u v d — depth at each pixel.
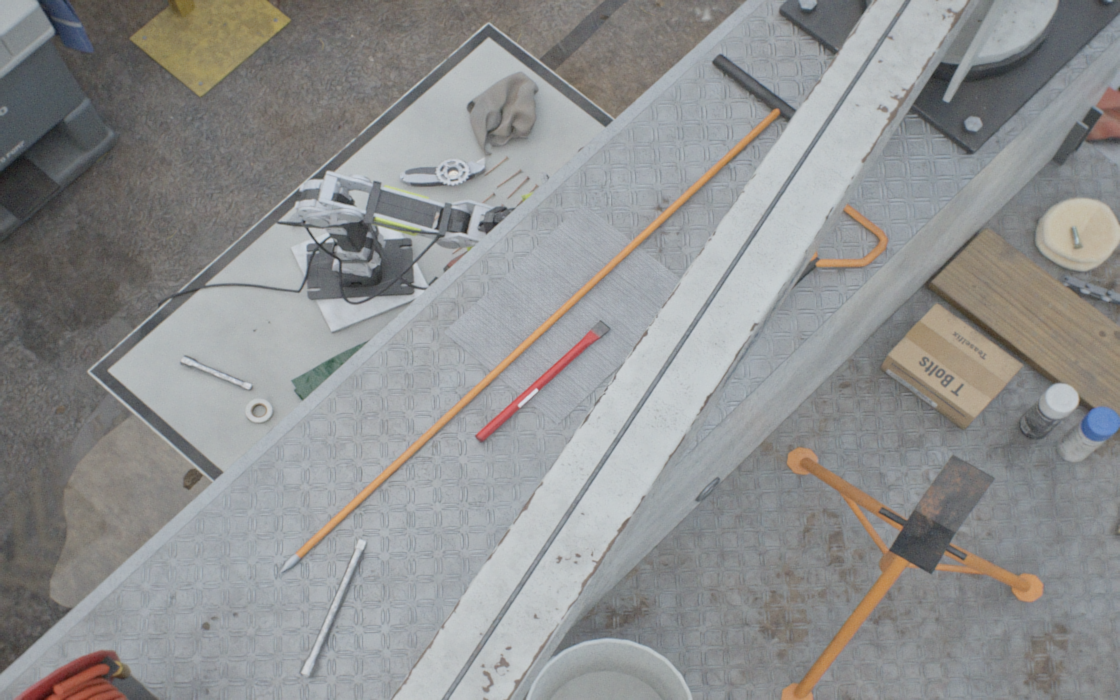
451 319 3.133
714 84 3.261
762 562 3.751
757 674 3.683
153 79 5.037
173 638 2.974
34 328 4.823
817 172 2.515
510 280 3.151
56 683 2.643
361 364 3.123
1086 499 3.784
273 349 3.700
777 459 3.816
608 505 2.272
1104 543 3.756
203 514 3.035
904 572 3.742
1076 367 3.830
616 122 3.254
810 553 3.756
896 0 2.659
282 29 5.079
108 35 5.079
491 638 2.184
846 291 3.142
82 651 2.969
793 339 3.117
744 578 3.742
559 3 5.095
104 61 5.055
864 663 3.687
